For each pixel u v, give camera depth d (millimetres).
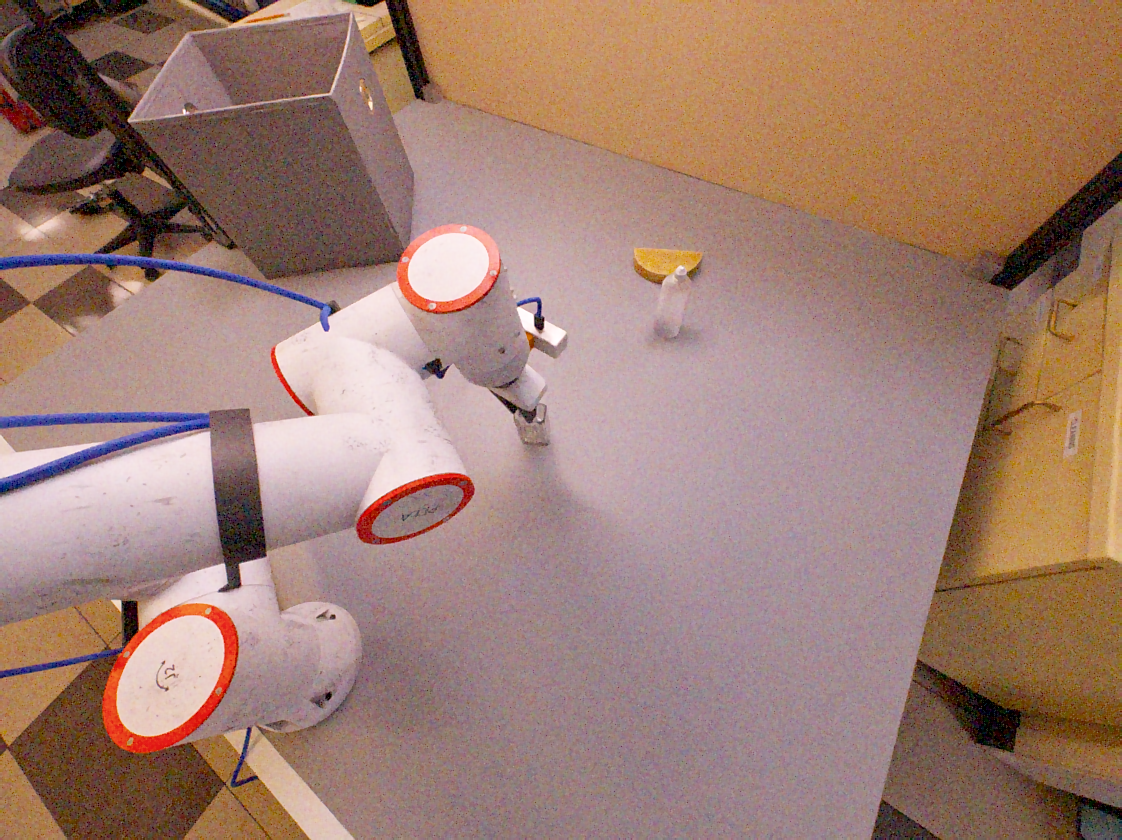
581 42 926
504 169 1074
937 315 777
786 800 475
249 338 854
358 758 517
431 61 1185
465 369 397
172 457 207
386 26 1492
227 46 823
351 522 261
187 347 853
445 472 267
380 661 565
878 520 612
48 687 1273
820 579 580
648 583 591
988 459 822
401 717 534
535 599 590
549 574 604
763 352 762
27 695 1266
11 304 2094
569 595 590
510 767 504
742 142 896
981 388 702
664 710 521
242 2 2260
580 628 569
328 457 243
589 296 852
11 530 169
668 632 561
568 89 1023
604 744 508
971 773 1054
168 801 1125
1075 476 624
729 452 675
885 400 702
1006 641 800
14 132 2934
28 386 829
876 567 583
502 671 551
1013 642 790
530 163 1079
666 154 1008
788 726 506
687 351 773
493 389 489
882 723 502
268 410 768
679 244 907
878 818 1026
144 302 923
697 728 510
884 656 533
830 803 471
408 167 1039
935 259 842
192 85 796
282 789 509
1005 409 849
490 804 489
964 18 610
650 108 949
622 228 942
